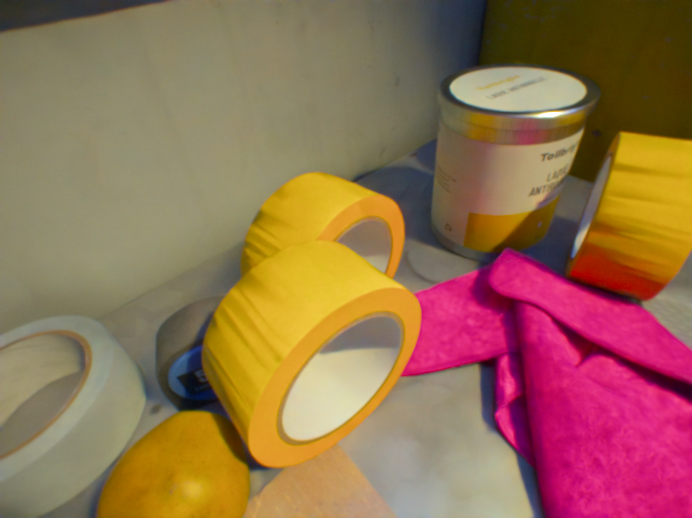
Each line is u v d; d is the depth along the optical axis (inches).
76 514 7.95
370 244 10.98
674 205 8.26
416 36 15.62
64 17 8.34
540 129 9.28
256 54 11.56
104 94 9.48
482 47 18.64
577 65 15.90
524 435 8.29
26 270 10.18
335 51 13.37
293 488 7.86
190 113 11.08
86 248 10.93
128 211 11.23
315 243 7.58
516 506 7.41
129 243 11.70
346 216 8.28
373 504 7.52
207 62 10.73
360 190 8.95
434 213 13.28
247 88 11.87
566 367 7.90
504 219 11.23
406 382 9.57
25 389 9.99
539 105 9.46
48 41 8.35
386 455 8.31
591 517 6.61
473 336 9.94
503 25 17.36
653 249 8.57
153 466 6.24
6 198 9.16
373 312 6.77
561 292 9.94
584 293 10.06
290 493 7.79
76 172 9.88
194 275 13.28
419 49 16.09
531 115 9.00
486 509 7.41
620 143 9.21
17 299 10.36
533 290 9.79
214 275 13.20
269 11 11.21
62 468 7.64
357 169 17.06
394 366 8.58
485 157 10.16
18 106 8.53
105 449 8.39
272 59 11.97
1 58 7.99
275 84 12.44
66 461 7.65
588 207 12.08
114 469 6.49
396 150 18.28
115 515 5.91
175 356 7.96
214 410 9.43
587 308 9.72
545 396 7.95
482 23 18.08
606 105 15.83
